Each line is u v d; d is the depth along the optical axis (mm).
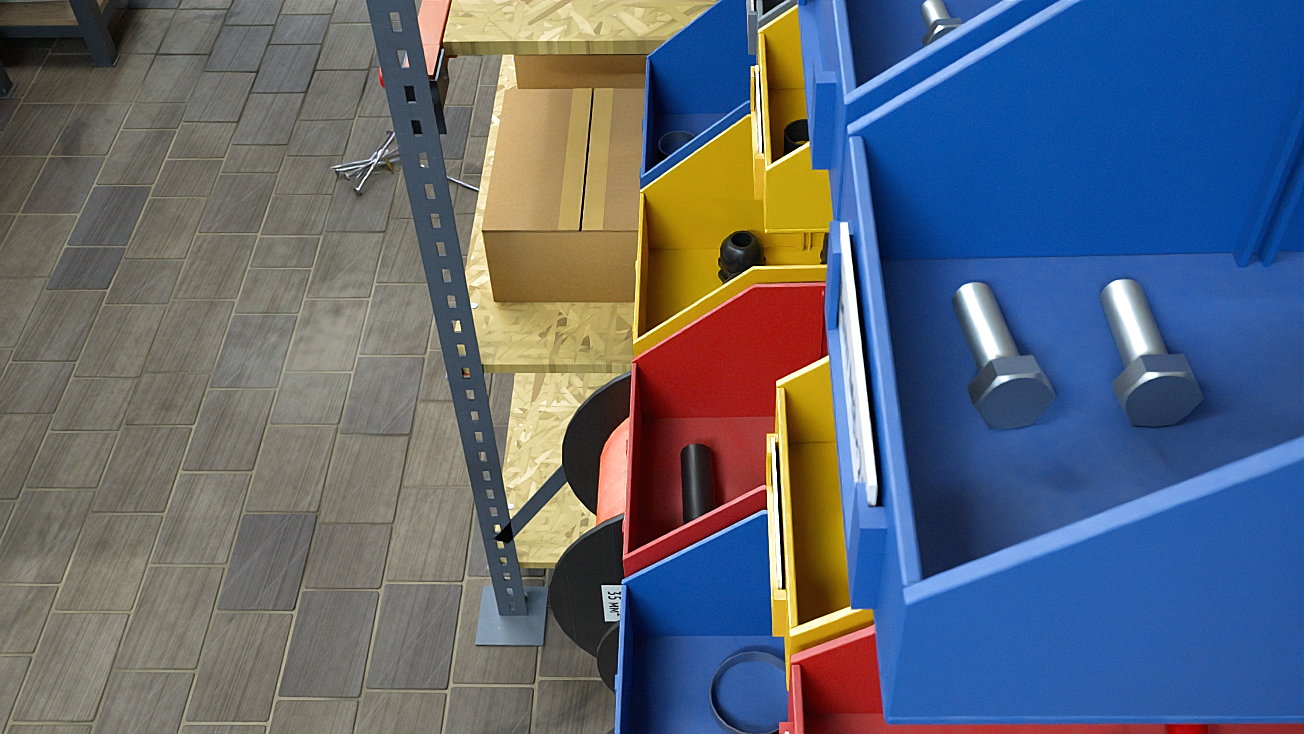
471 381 1539
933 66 242
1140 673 188
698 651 731
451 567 1997
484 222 1511
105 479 2125
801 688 386
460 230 2513
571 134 1617
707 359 802
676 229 938
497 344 1545
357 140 2707
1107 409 238
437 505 2076
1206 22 223
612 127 1625
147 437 2183
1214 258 263
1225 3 220
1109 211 256
